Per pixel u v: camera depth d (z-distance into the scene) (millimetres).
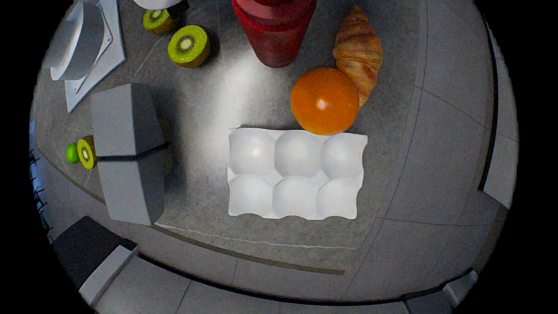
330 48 278
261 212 285
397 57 276
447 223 1292
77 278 649
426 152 1211
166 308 932
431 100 1159
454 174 1230
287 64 273
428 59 1118
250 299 1250
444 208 1271
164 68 286
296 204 299
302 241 321
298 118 243
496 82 1043
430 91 1150
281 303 1267
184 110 295
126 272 1059
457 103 1152
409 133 1196
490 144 1166
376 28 271
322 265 328
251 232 320
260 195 303
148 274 1150
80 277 691
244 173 277
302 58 281
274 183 268
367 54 239
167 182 311
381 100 287
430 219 1284
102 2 254
